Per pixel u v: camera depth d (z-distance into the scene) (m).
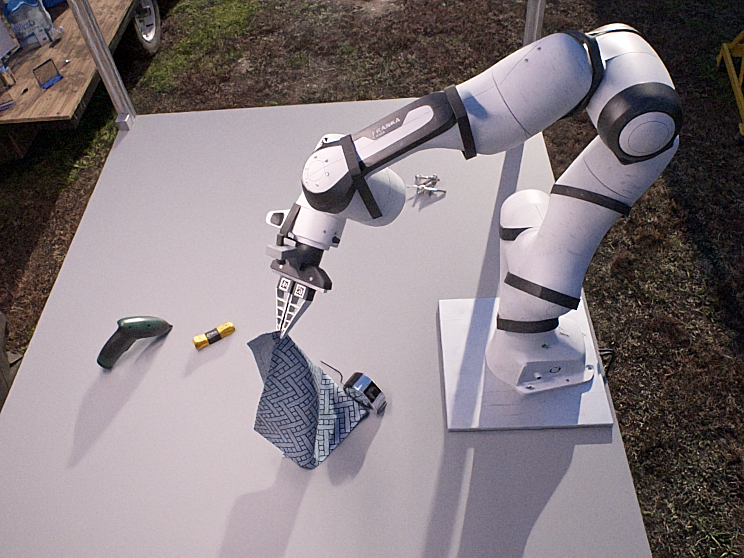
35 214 3.078
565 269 1.004
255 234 1.675
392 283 1.533
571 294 1.011
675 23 3.744
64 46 2.957
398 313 1.475
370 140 0.875
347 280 1.550
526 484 1.196
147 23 3.935
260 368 1.100
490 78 0.842
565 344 1.265
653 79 0.789
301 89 3.601
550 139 3.161
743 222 2.710
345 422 1.304
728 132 3.077
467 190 1.721
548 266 1.008
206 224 1.713
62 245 2.932
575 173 0.968
